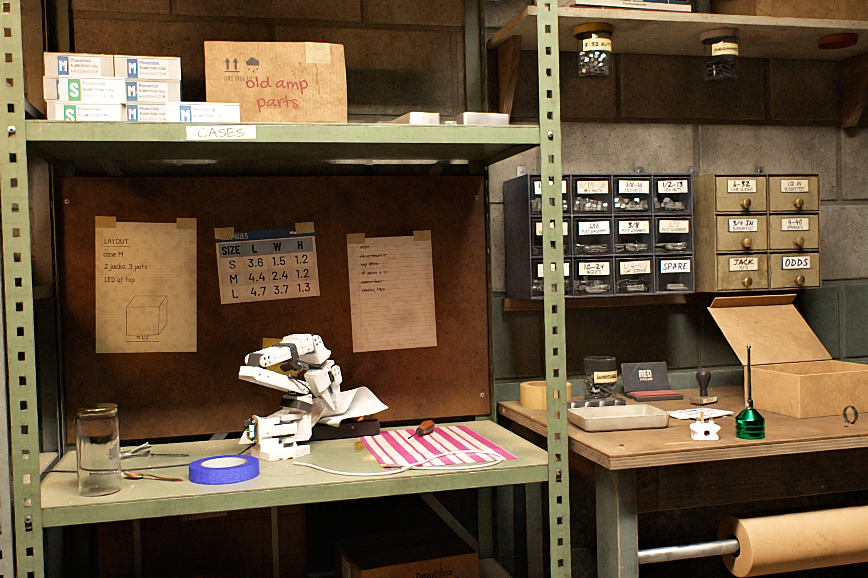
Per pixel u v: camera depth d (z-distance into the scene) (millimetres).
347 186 1888
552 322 1530
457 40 1961
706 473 1499
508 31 1827
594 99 2042
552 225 1838
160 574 1726
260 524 1778
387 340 1916
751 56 2117
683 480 1488
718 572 2149
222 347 1833
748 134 2142
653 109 2079
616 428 1602
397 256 1918
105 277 1773
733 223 1940
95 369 1773
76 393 1766
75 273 1760
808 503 2206
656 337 2094
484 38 1928
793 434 1533
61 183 1750
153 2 1803
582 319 2047
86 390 1770
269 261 1851
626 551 1466
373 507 1937
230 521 1761
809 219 1988
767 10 1873
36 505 1335
